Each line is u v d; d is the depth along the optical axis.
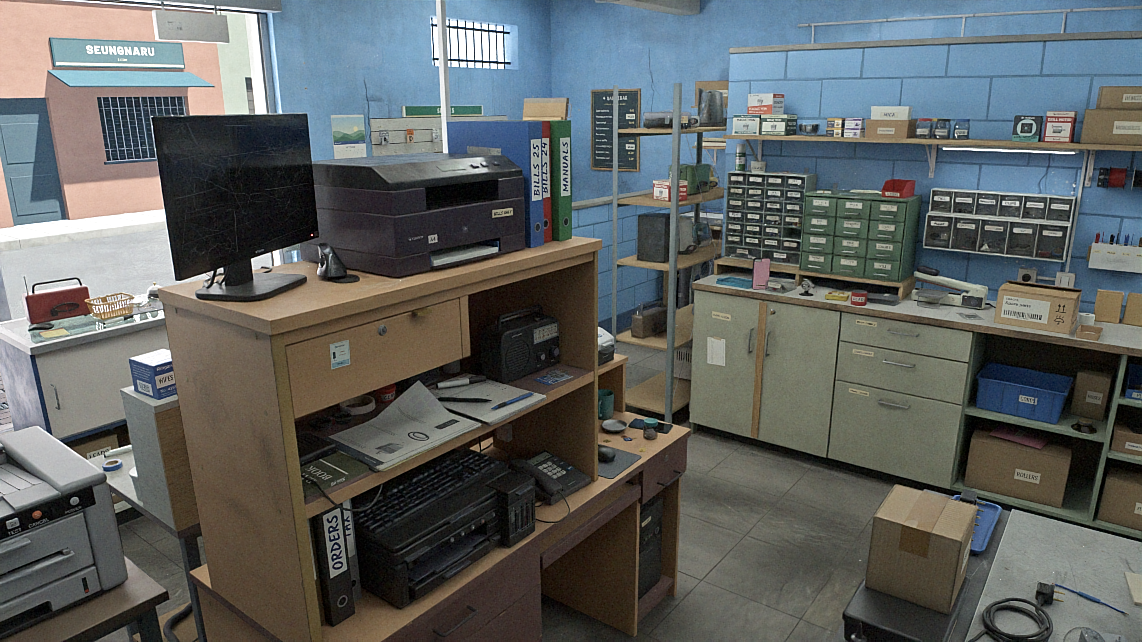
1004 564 1.531
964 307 3.449
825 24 5.769
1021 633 1.325
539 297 2.216
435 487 1.846
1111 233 3.211
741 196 4.102
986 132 3.420
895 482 3.639
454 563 1.769
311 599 1.470
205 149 1.314
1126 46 3.025
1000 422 3.527
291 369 1.354
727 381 4.007
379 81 5.858
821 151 3.908
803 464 3.856
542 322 2.119
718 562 3.030
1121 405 3.313
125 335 3.169
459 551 1.795
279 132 1.529
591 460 2.238
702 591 2.846
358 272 1.666
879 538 1.343
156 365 1.724
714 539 3.193
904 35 5.465
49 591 1.366
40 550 1.345
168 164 1.228
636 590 2.554
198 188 1.302
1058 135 3.095
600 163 7.356
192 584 1.871
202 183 1.312
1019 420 3.198
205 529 1.684
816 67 3.822
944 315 3.319
